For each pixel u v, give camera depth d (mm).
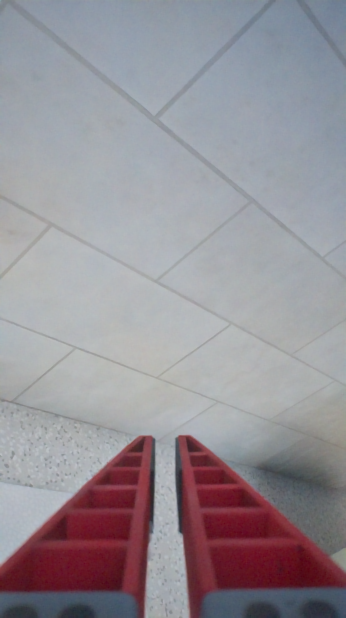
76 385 388
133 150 249
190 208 284
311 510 627
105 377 388
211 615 65
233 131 253
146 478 124
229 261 322
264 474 595
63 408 408
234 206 289
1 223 264
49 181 252
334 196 300
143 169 258
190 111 240
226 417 479
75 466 397
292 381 455
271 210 298
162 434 477
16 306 312
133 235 290
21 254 282
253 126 253
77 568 86
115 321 342
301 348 417
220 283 336
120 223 281
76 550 86
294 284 353
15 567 79
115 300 327
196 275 325
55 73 214
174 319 354
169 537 427
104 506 117
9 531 322
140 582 78
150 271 314
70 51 209
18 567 80
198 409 456
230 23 214
